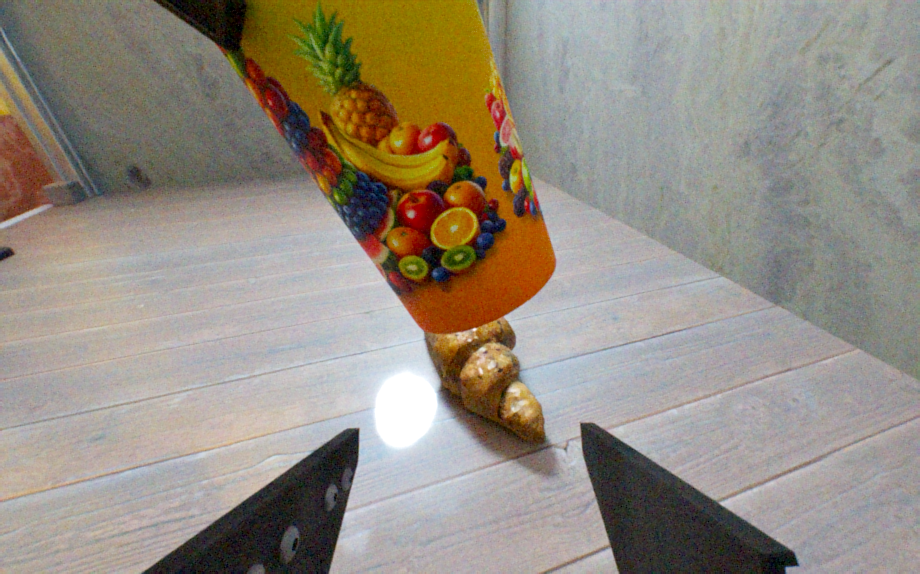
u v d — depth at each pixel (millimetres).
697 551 56
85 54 618
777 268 319
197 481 196
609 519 92
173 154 725
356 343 293
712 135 357
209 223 549
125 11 607
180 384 258
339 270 405
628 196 487
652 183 442
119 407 242
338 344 293
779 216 311
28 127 615
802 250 298
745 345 280
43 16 583
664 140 414
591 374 257
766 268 329
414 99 87
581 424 114
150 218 576
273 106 94
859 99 249
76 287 386
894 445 204
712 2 334
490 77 100
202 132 721
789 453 201
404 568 159
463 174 97
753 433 213
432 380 256
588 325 307
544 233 124
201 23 77
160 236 507
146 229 533
